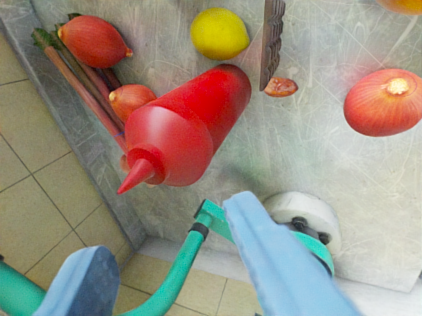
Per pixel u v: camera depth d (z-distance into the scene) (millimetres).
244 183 409
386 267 392
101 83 356
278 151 346
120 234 579
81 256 64
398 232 345
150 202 562
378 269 401
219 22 229
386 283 413
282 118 315
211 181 438
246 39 235
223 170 410
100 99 376
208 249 582
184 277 279
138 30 323
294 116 307
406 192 307
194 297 477
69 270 59
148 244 638
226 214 75
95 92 371
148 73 357
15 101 363
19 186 370
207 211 354
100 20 297
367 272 415
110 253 74
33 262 393
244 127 346
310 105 291
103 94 361
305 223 343
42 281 408
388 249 369
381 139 282
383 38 229
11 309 188
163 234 627
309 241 308
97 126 477
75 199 462
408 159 283
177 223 568
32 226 390
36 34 327
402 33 222
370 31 230
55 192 424
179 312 456
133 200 588
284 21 252
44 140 404
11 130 359
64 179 439
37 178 395
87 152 468
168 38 313
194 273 526
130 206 589
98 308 58
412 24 216
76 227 465
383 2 178
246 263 52
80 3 335
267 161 364
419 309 387
